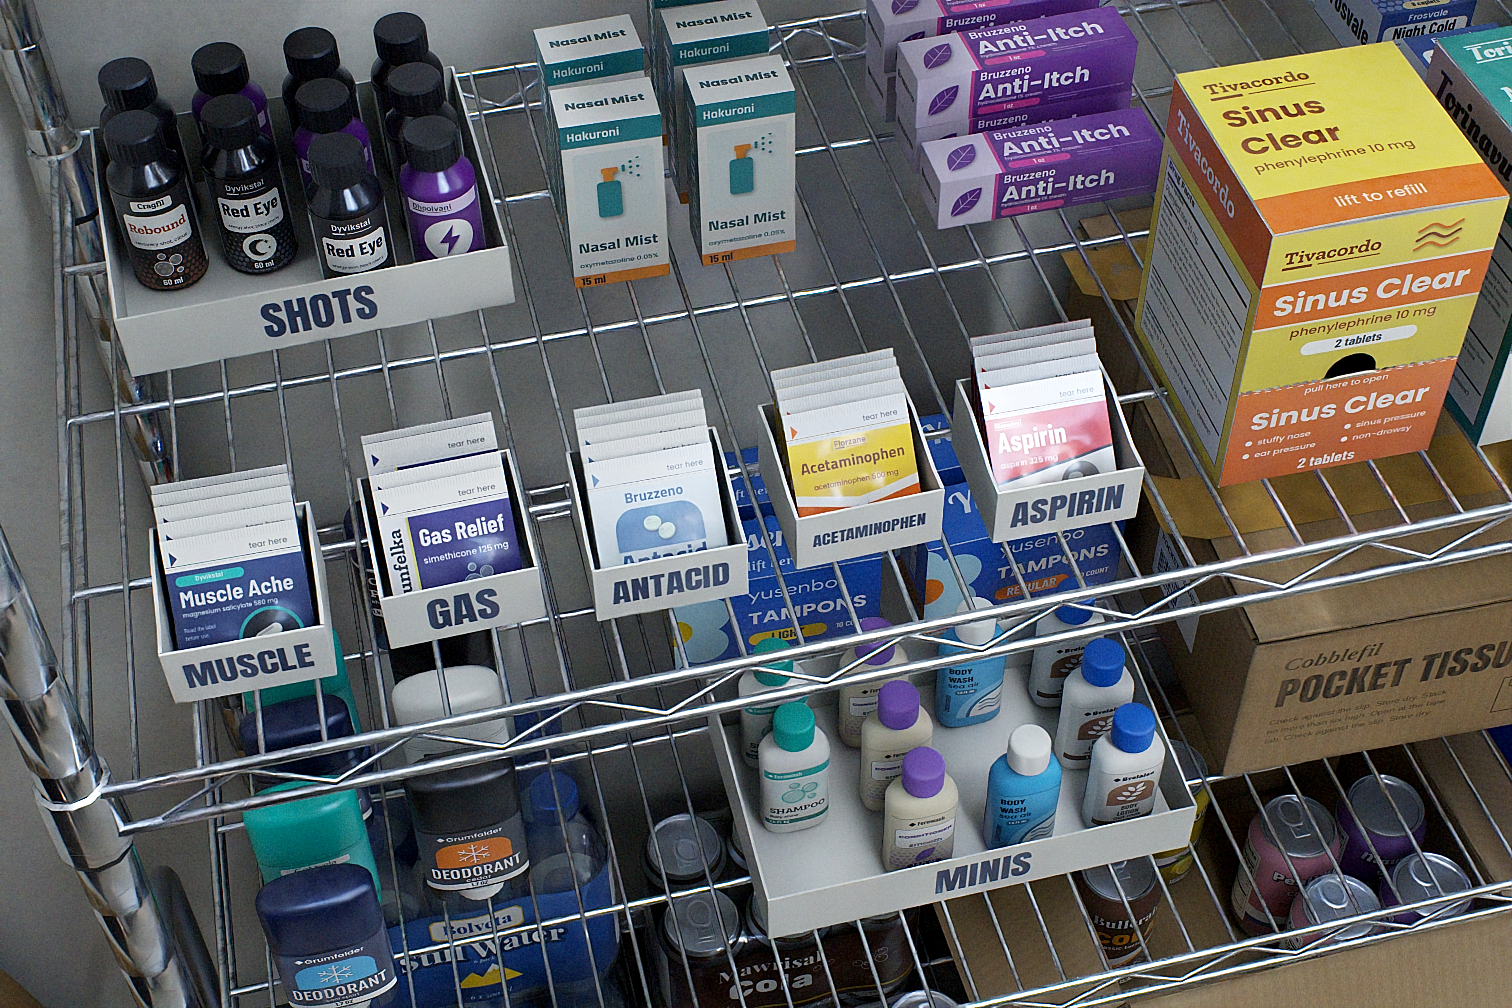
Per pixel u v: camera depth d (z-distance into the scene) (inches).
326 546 36.06
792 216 40.36
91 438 50.96
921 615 51.20
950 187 40.68
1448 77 35.55
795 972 61.00
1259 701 46.45
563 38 39.42
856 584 49.63
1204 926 63.13
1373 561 46.21
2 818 60.45
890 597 63.06
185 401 38.62
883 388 35.31
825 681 34.99
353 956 42.94
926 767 44.09
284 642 33.08
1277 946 62.62
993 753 48.99
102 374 49.62
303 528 34.83
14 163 44.92
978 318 55.37
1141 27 46.15
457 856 45.12
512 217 49.18
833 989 44.89
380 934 43.00
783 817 46.89
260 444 52.42
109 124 38.23
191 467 52.42
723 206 39.78
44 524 52.62
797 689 34.96
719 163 39.01
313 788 33.74
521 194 42.59
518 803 44.74
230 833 63.56
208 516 33.58
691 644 49.98
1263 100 34.59
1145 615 35.79
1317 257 32.84
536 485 55.87
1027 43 41.63
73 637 34.67
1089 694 46.49
